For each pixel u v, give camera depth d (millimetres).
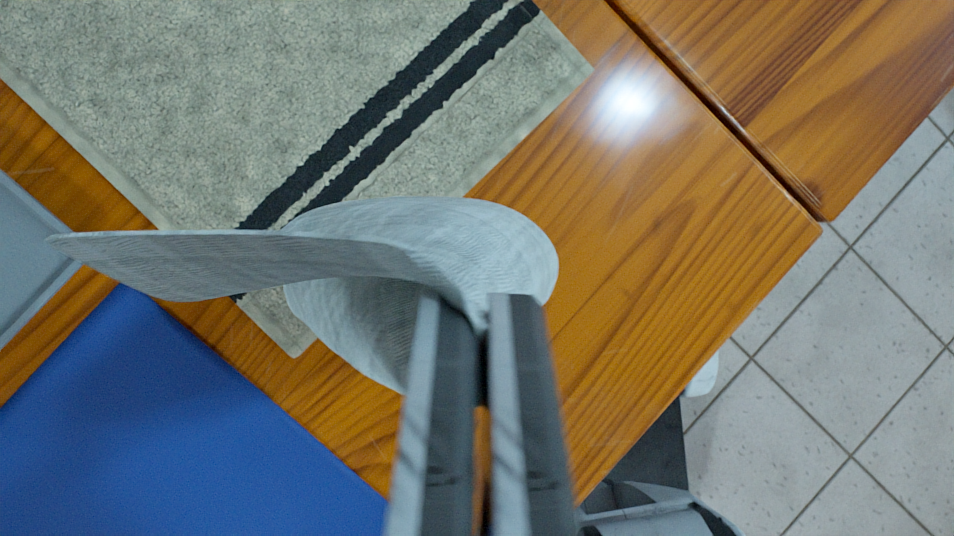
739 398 1329
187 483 450
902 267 1359
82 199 435
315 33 443
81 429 440
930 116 1351
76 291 437
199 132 437
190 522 451
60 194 433
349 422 463
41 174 431
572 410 482
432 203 238
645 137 479
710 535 639
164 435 446
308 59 444
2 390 434
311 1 442
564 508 70
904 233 1355
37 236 430
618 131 476
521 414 82
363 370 167
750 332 1325
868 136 500
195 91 436
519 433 79
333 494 462
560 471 75
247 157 442
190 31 434
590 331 481
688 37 479
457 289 100
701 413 1323
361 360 164
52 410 437
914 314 1369
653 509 747
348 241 102
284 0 440
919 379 1377
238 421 452
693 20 479
